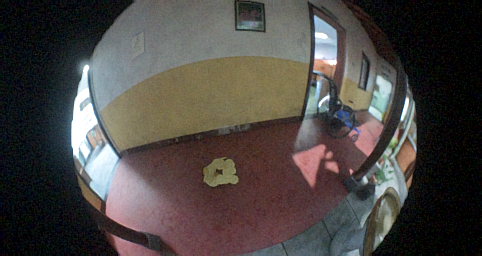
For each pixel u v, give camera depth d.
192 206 0.725
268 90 1.269
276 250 0.431
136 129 1.009
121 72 0.491
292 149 1.233
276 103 1.416
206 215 0.676
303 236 0.479
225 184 0.919
